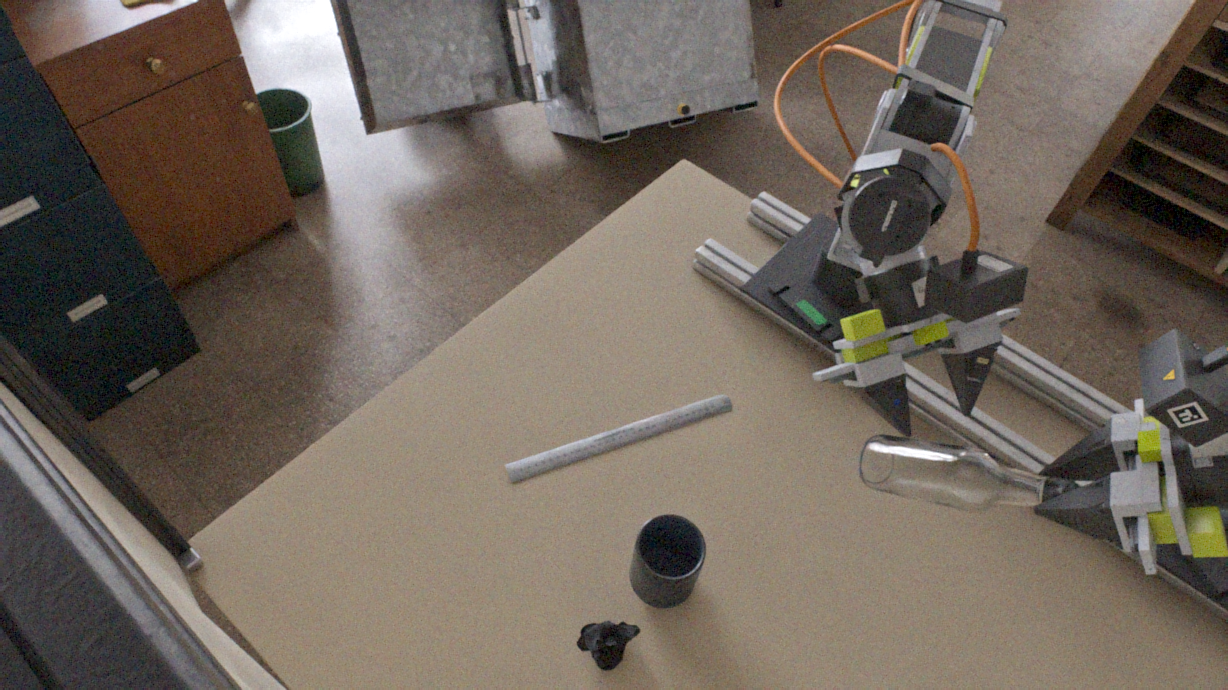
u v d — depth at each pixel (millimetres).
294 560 930
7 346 603
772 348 1176
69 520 60
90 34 1565
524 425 1065
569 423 1072
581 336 1163
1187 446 572
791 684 887
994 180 2660
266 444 1866
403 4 2323
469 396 1086
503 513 986
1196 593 974
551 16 2290
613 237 1290
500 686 863
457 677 866
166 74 1707
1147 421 645
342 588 915
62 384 1742
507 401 1086
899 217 618
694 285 1240
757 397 1120
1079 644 938
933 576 977
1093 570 998
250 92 1890
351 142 2535
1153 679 920
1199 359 542
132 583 59
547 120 2620
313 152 2303
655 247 1283
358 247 2264
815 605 944
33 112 1385
